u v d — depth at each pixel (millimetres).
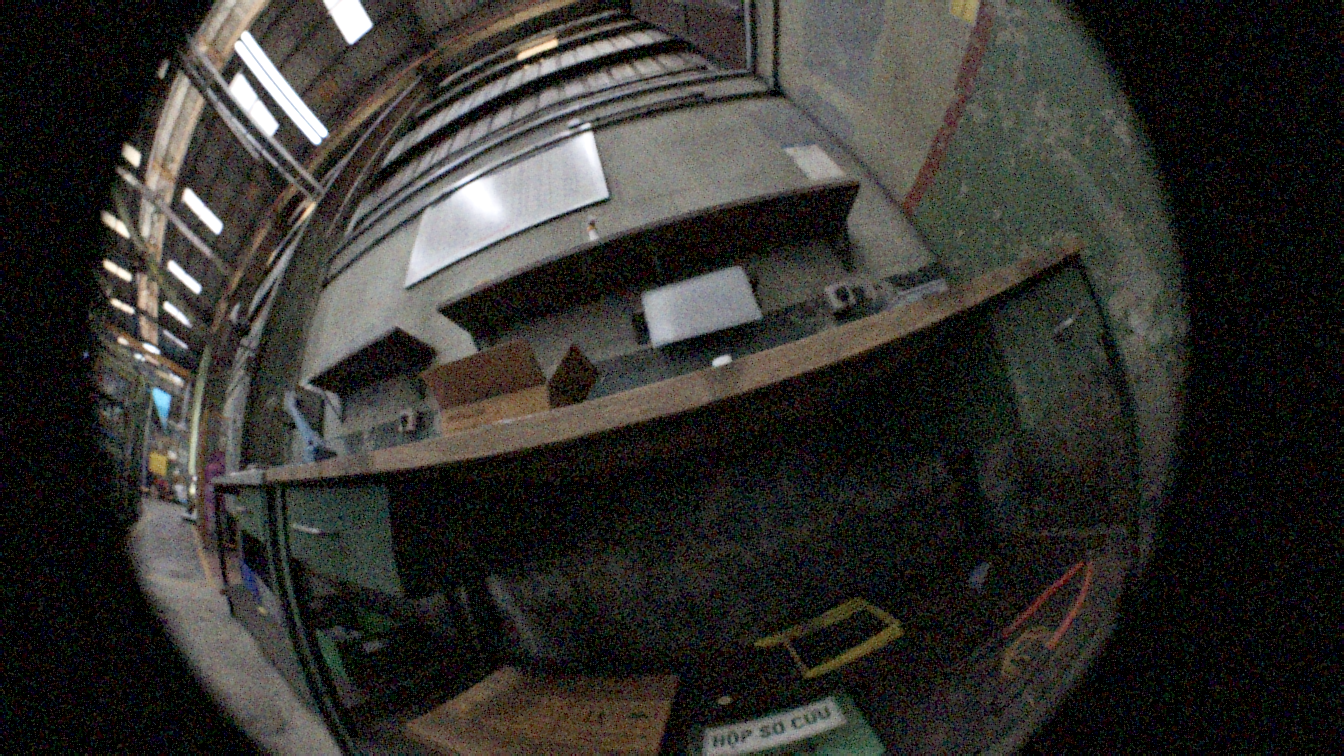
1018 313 179
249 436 925
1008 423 171
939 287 579
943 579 411
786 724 204
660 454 491
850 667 320
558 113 1712
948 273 828
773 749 159
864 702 203
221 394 2344
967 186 583
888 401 425
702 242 952
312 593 652
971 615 226
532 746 227
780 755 141
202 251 3001
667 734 288
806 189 809
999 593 210
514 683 457
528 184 1445
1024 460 491
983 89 312
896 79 635
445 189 1686
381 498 252
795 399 310
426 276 1366
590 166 1390
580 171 1389
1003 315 186
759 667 457
